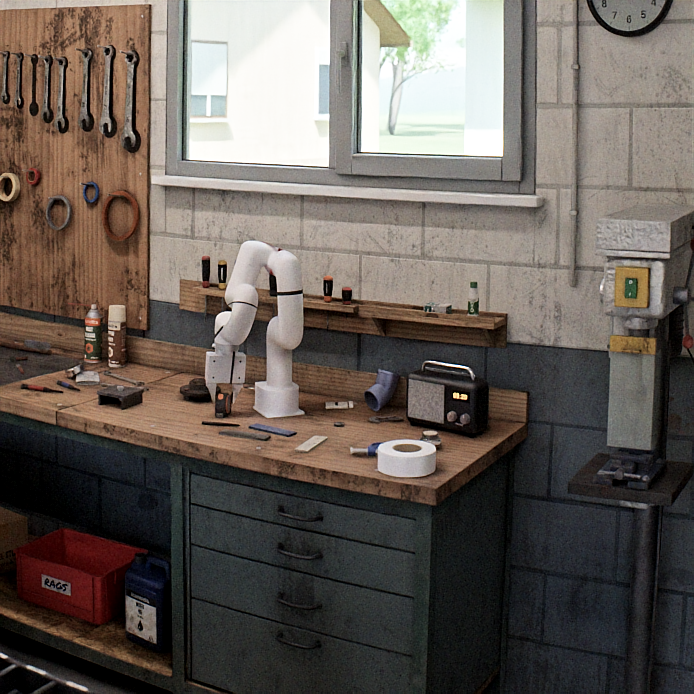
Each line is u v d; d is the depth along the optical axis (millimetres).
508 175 3518
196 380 3737
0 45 4642
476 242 3584
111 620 3682
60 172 4443
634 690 3019
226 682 3204
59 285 4422
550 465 3413
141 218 4229
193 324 4115
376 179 3773
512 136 3519
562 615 3353
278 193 3901
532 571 3416
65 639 3518
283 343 3492
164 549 4139
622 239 2881
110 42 4343
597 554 3313
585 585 3324
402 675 2918
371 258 3768
